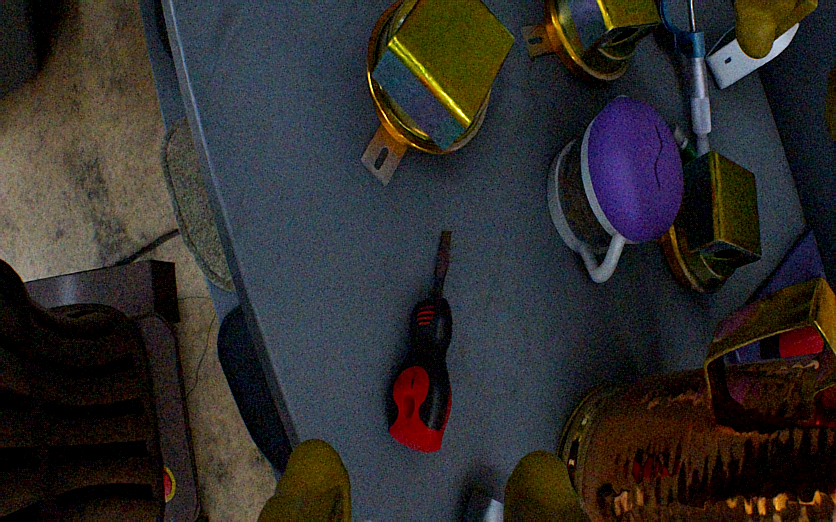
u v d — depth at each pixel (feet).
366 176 1.162
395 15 1.116
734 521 0.857
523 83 1.418
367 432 1.076
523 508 0.518
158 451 2.606
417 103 1.057
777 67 2.040
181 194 2.954
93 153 3.221
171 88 3.018
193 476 2.760
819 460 0.741
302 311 1.049
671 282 1.581
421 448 1.051
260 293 1.010
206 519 3.041
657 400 1.097
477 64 1.065
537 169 1.395
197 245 2.968
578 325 1.383
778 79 2.053
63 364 1.748
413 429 1.029
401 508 1.084
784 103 2.064
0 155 2.782
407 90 1.045
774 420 0.837
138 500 2.356
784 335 1.636
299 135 1.098
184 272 3.500
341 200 1.125
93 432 1.971
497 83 1.376
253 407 3.003
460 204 1.268
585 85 1.531
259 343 1.037
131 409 2.531
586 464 1.184
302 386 1.025
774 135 2.049
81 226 3.117
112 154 3.304
